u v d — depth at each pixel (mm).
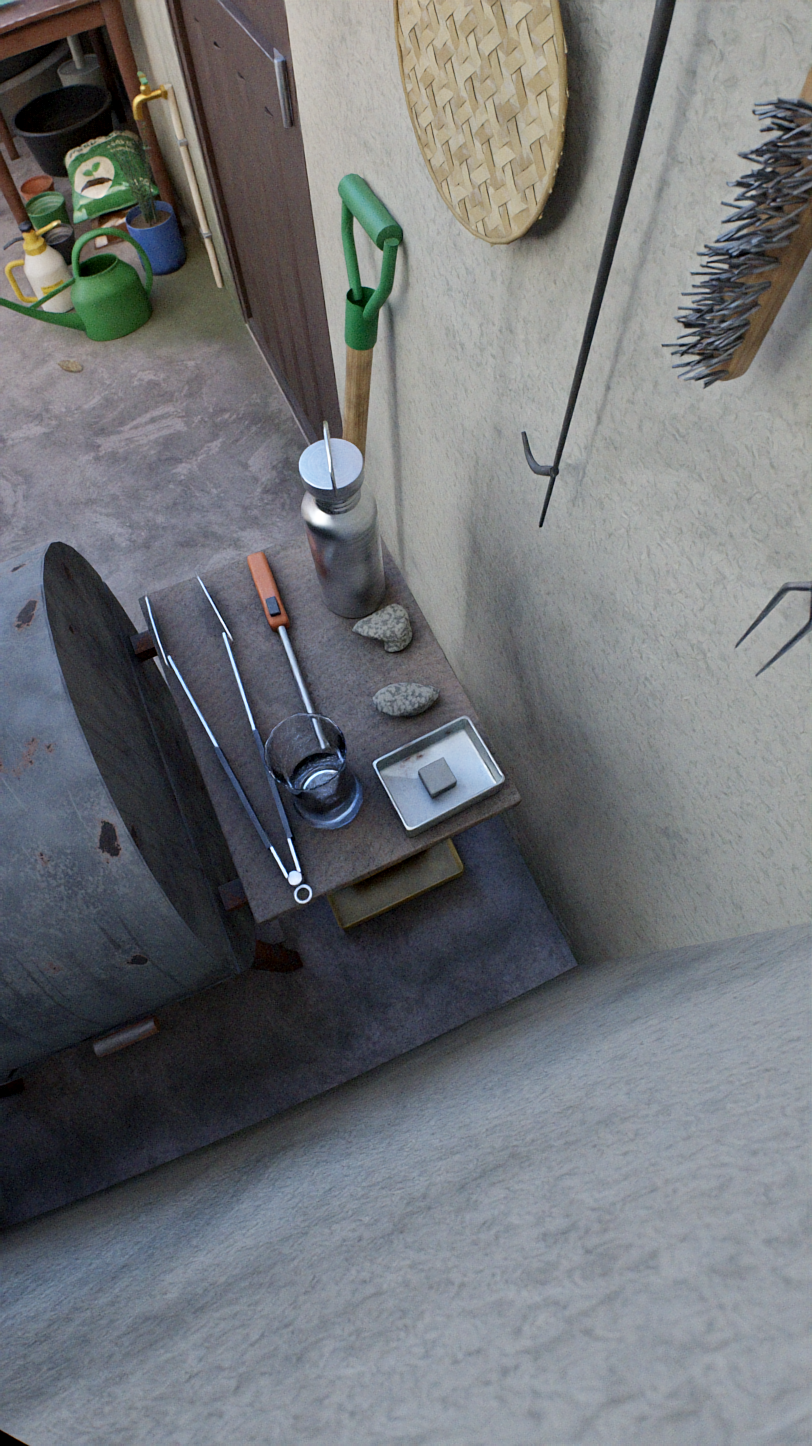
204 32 1184
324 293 1126
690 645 556
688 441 456
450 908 1459
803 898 545
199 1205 602
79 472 1882
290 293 1442
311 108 815
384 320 911
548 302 538
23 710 511
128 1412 197
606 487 577
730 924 688
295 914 1455
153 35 1555
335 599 777
